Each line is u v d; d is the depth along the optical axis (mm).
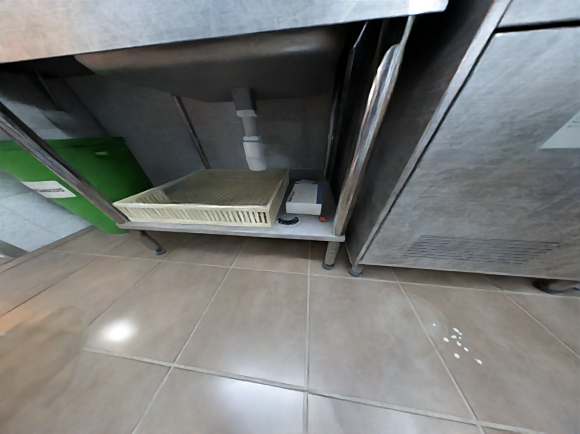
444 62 159
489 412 272
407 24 159
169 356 353
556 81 141
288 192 723
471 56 136
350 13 141
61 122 750
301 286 501
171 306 455
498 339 363
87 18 163
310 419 271
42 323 423
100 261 626
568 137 168
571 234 259
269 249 660
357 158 265
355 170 279
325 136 789
